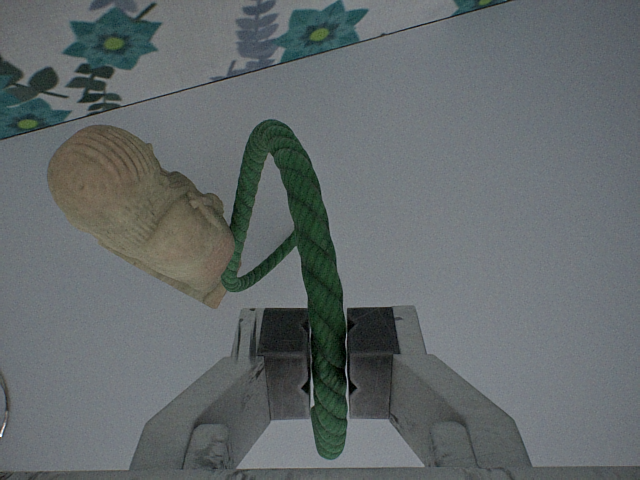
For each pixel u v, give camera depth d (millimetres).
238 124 343
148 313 317
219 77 347
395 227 333
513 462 77
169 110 344
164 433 83
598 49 364
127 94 332
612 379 319
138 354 312
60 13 252
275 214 332
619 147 350
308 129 344
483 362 318
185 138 340
